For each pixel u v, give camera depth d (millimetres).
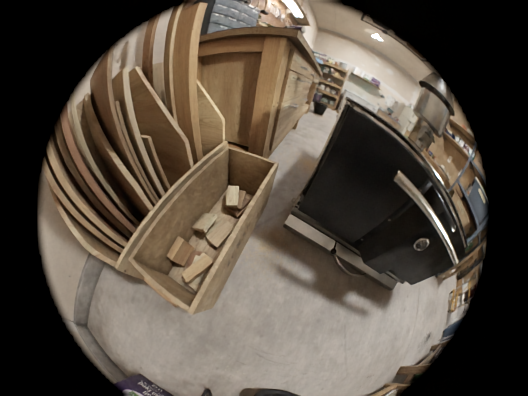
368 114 227
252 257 657
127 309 367
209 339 415
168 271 501
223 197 774
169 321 416
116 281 421
